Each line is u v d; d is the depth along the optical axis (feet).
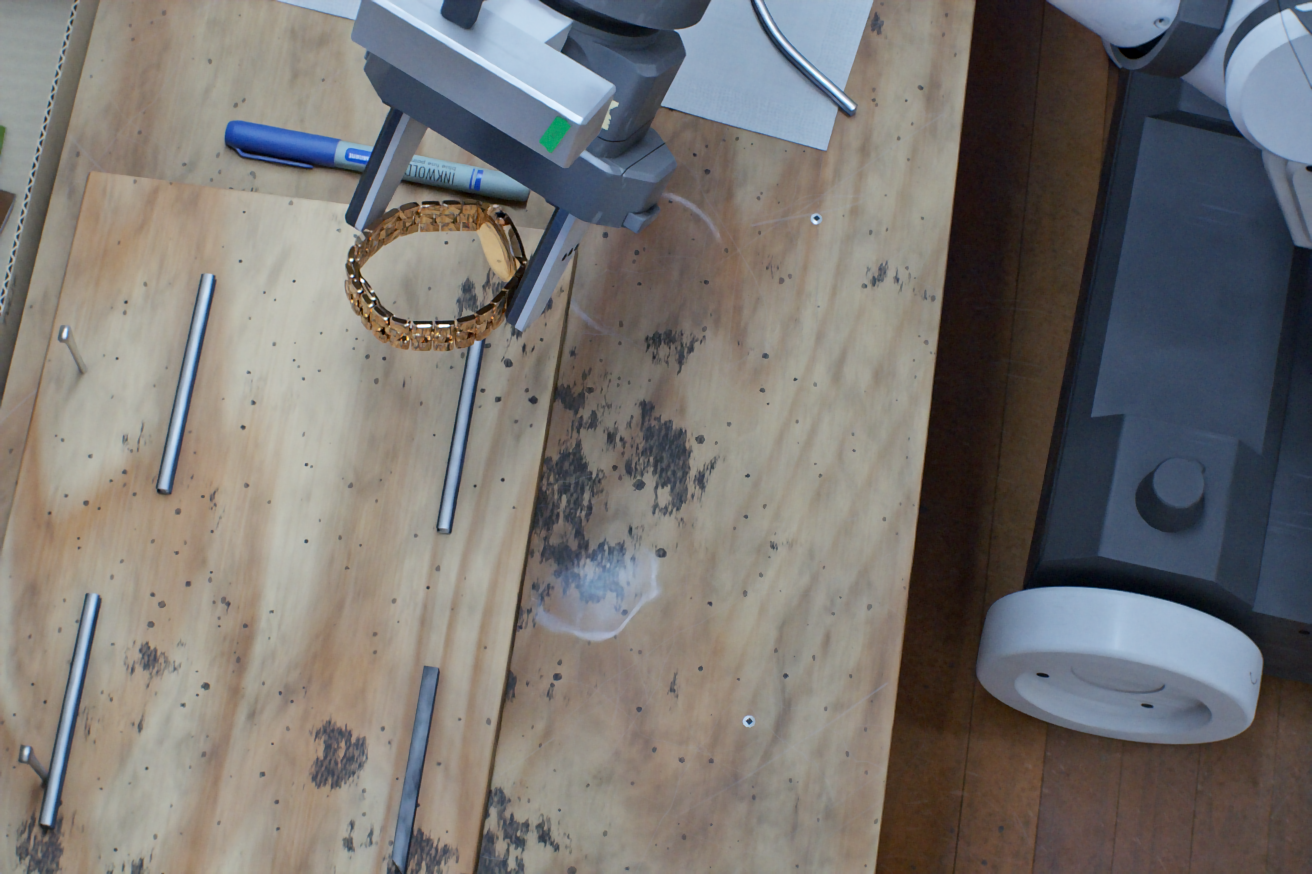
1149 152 6.803
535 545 4.048
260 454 4.022
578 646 3.997
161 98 4.286
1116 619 6.367
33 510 3.986
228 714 3.889
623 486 4.082
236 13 4.339
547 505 4.070
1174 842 6.852
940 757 6.918
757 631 4.010
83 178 4.237
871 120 4.294
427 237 4.144
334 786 3.856
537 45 3.241
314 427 4.038
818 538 4.060
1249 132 3.488
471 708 3.899
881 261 4.213
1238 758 6.929
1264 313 6.661
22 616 3.931
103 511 3.988
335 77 4.303
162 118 4.274
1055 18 7.639
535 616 4.012
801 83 4.310
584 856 3.893
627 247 4.213
